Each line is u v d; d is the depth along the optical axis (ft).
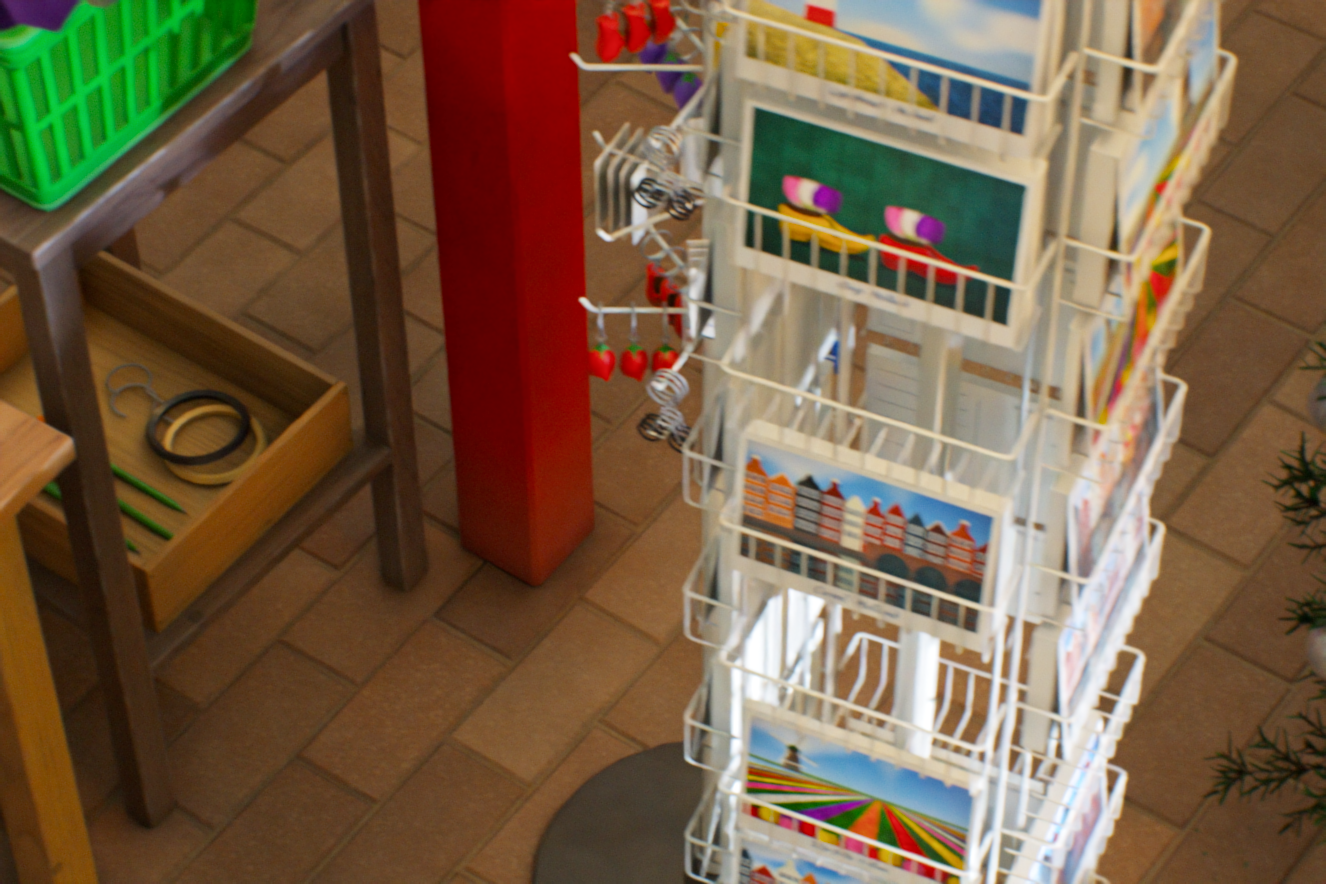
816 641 7.530
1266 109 12.987
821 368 6.895
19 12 4.768
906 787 6.811
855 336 12.262
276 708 11.226
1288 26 13.298
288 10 9.498
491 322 10.665
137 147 9.155
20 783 10.126
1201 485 11.785
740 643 6.966
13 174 8.938
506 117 9.941
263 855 10.854
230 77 9.326
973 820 6.790
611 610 11.470
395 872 10.806
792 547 6.313
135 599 10.186
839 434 6.227
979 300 5.680
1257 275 12.425
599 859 10.758
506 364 10.764
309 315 12.366
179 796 11.005
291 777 11.049
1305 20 13.306
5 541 9.403
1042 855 7.141
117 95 9.267
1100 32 6.077
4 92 9.282
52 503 10.841
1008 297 5.651
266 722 11.190
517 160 10.073
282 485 10.732
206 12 9.450
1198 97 5.881
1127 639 11.360
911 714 6.732
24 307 9.227
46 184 8.902
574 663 11.327
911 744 6.798
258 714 11.211
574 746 11.122
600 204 8.638
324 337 12.295
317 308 12.388
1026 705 6.579
